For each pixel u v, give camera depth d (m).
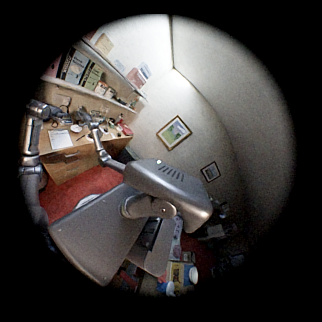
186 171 1.324
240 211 1.331
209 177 1.236
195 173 1.291
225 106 0.589
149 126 1.197
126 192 0.210
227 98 0.483
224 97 0.509
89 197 0.597
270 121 0.199
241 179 1.045
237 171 1.028
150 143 1.304
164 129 1.149
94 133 0.415
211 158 1.114
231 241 1.801
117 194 0.181
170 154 1.286
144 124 1.204
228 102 0.508
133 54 0.333
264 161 0.385
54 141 0.235
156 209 0.089
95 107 0.607
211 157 1.108
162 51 0.405
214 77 0.416
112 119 0.918
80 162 0.569
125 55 0.309
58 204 0.355
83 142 0.444
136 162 0.103
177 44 0.319
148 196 0.114
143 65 0.428
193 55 0.351
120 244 0.094
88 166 0.785
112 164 0.474
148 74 0.546
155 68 0.619
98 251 0.057
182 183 0.085
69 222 0.056
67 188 0.532
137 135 1.310
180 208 0.060
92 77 0.266
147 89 0.952
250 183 0.758
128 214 0.134
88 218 0.088
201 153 1.136
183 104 0.938
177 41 0.285
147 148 1.354
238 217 1.443
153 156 1.382
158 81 0.870
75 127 0.385
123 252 0.083
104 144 0.747
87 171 0.902
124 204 0.147
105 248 0.069
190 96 0.861
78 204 0.455
